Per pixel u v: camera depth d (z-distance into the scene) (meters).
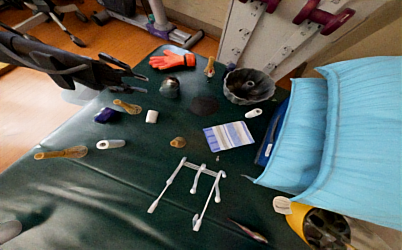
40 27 1.080
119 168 0.368
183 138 0.417
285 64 0.615
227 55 0.713
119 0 0.941
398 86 0.148
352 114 0.172
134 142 0.396
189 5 1.092
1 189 0.322
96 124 0.398
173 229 0.335
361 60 0.201
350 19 0.372
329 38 0.439
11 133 0.798
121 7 1.000
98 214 0.329
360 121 0.160
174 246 0.326
